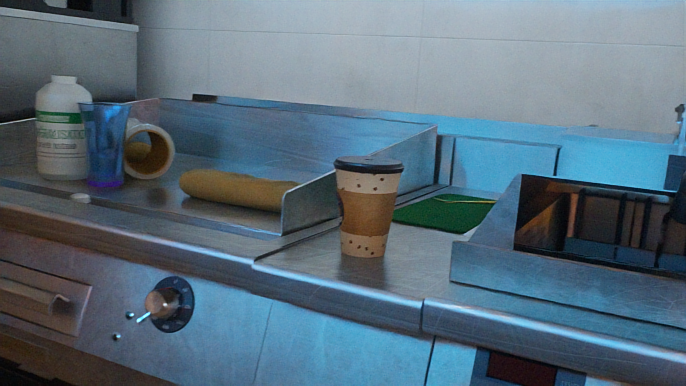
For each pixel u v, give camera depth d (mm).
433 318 623
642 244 963
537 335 579
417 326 628
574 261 615
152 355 819
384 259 753
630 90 1273
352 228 748
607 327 573
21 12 1331
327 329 725
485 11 1382
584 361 563
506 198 637
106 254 886
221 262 735
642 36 1251
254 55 1667
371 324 705
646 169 976
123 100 1610
